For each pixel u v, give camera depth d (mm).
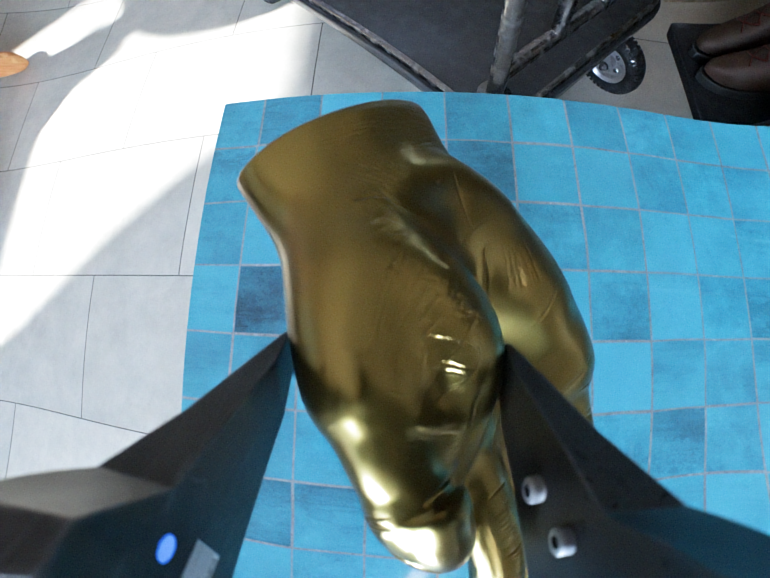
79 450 904
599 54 698
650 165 196
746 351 170
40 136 1158
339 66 1065
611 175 197
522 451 88
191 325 200
